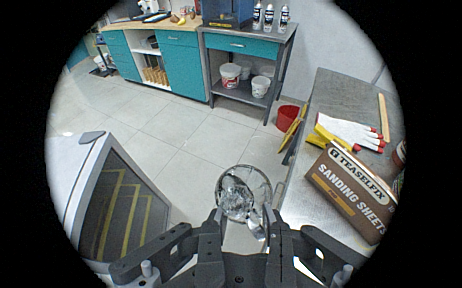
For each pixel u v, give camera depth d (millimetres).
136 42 1864
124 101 2131
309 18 1268
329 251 75
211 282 53
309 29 1338
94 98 2237
